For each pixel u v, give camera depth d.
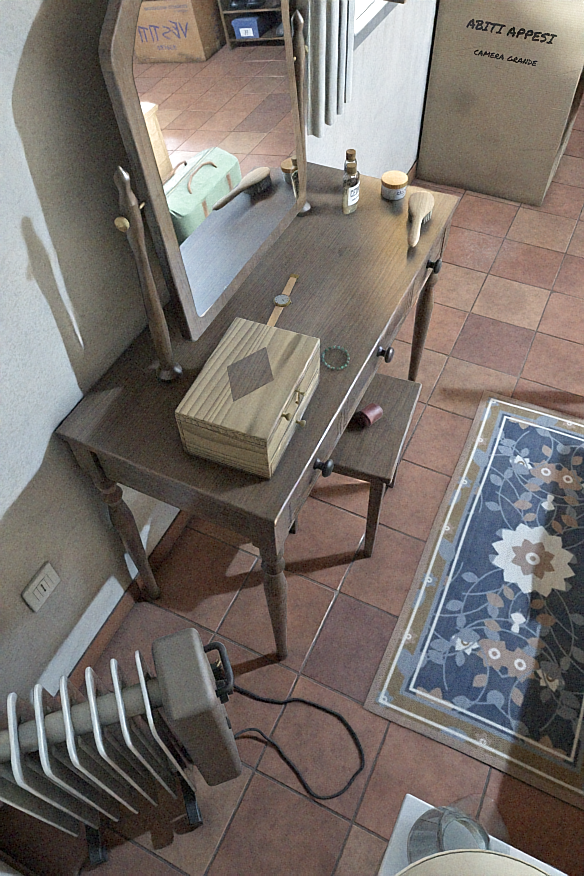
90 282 1.223
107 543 1.611
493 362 2.376
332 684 1.707
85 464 1.337
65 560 1.464
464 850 0.663
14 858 1.495
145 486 1.311
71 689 1.160
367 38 2.033
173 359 1.308
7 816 1.546
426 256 1.549
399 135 2.675
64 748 1.174
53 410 1.249
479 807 1.530
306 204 1.651
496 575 1.868
